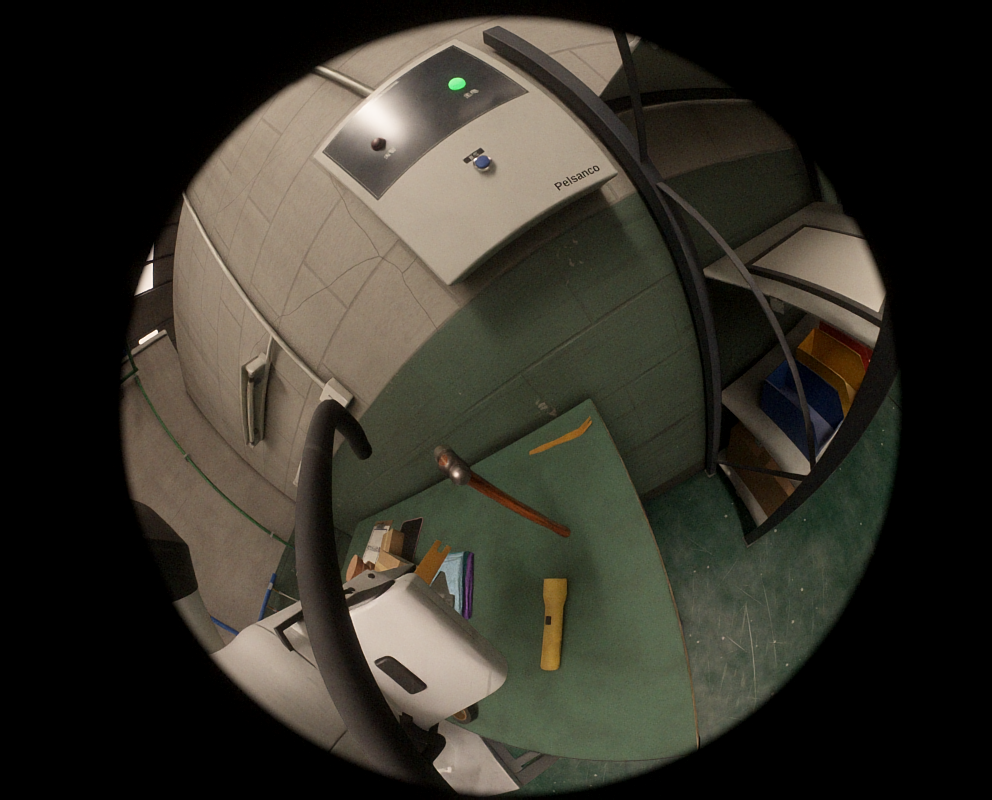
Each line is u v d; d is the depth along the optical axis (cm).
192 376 37.6
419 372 49.8
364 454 6.2
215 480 53.1
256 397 48.1
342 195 22.8
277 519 87.6
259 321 35.1
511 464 55.2
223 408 53.5
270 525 80.2
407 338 44.6
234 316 31.1
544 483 44.2
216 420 58.9
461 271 28.7
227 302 27.3
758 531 35.4
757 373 43.0
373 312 40.2
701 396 55.3
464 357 48.0
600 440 42.0
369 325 41.9
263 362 40.4
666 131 13.4
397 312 40.9
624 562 23.6
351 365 47.5
